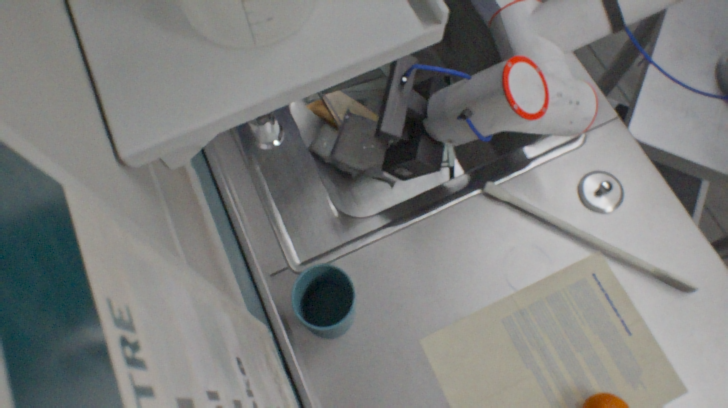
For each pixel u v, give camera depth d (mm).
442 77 1229
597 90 949
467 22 1066
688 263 840
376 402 779
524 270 841
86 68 339
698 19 1217
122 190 302
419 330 813
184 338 264
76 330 158
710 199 1789
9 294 131
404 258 852
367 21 339
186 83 326
